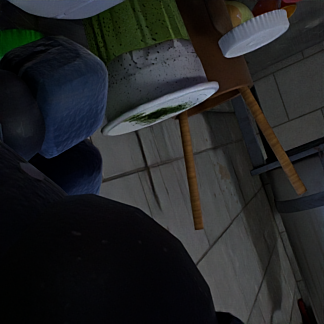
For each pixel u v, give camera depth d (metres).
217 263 0.802
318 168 0.916
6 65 0.076
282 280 1.291
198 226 0.591
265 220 1.344
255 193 1.336
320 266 0.952
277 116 1.479
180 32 0.328
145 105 0.303
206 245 0.778
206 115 1.077
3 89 0.070
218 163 1.038
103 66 0.082
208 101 0.628
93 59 0.080
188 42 0.333
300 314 1.377
